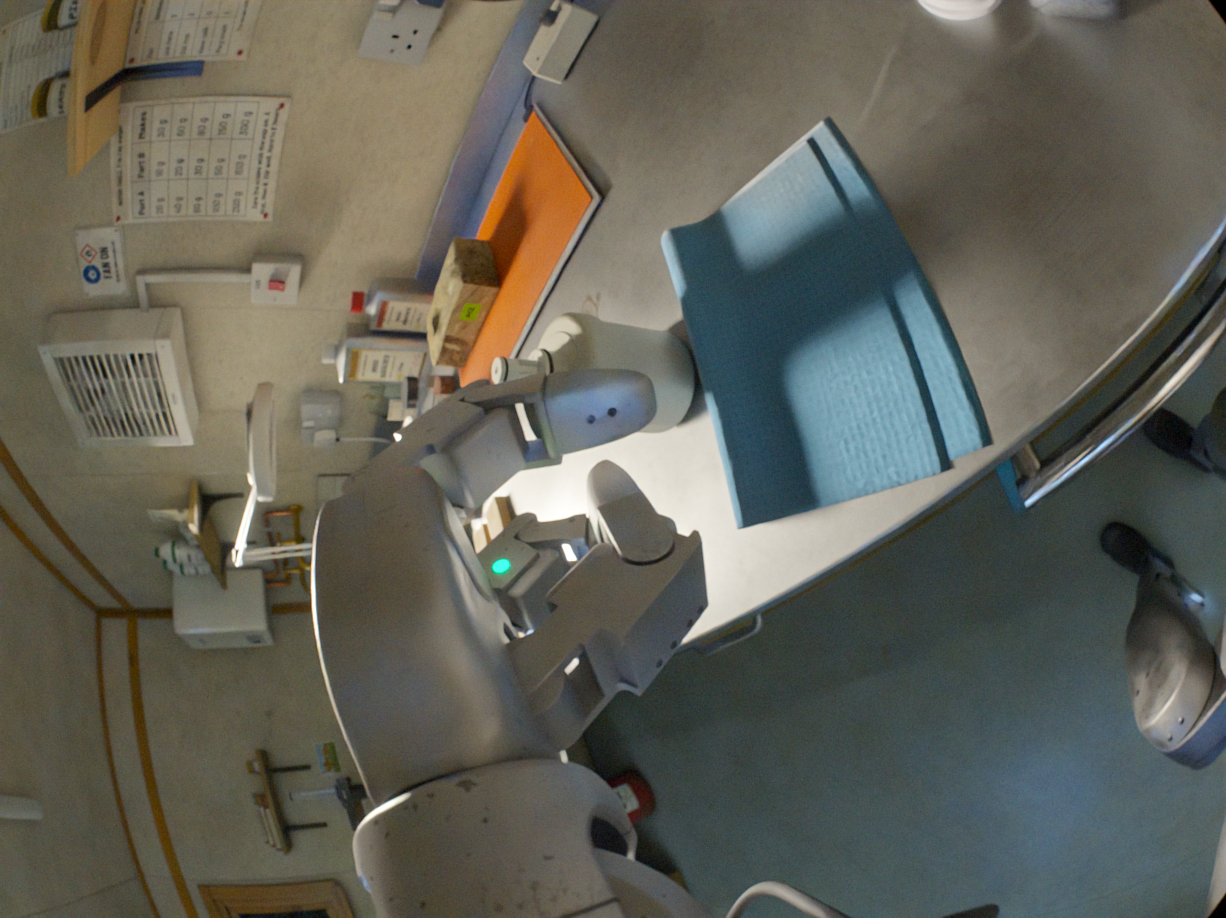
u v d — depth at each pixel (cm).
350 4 37.3
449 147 62.5
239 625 135.1
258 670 165.8
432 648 8.2
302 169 55.3
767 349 27.2
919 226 18.8
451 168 64.5
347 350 76.8
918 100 17.1
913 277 19.5
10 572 66.4
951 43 14.3
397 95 52.0
